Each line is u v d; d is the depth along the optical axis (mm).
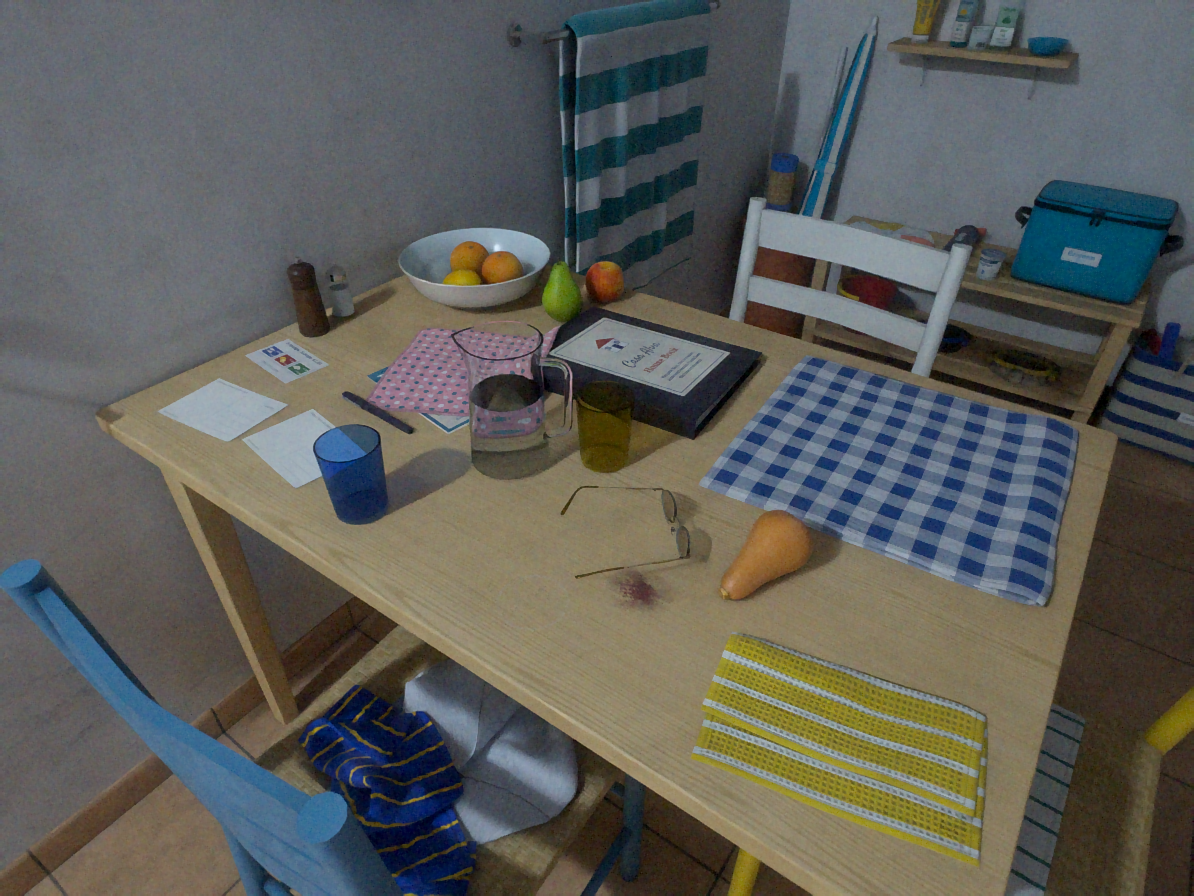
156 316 1101
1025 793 618
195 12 1002
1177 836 1335
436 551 841
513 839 881
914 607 779
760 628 755
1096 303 2068
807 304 1454
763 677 704
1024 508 888
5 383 971
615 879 1272
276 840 601
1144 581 1834
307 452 988
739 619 764
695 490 930
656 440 1015
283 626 1535
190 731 532
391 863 834
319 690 1571
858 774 629
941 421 1045
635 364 1123
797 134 2609
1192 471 2187
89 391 1061
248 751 1459
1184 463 2217
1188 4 1892
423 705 981
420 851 854
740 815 602
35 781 1203
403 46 1285
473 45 1410
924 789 617
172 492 1155
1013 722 671
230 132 1095
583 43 1503
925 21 2143
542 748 964
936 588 800
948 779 623
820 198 2528
